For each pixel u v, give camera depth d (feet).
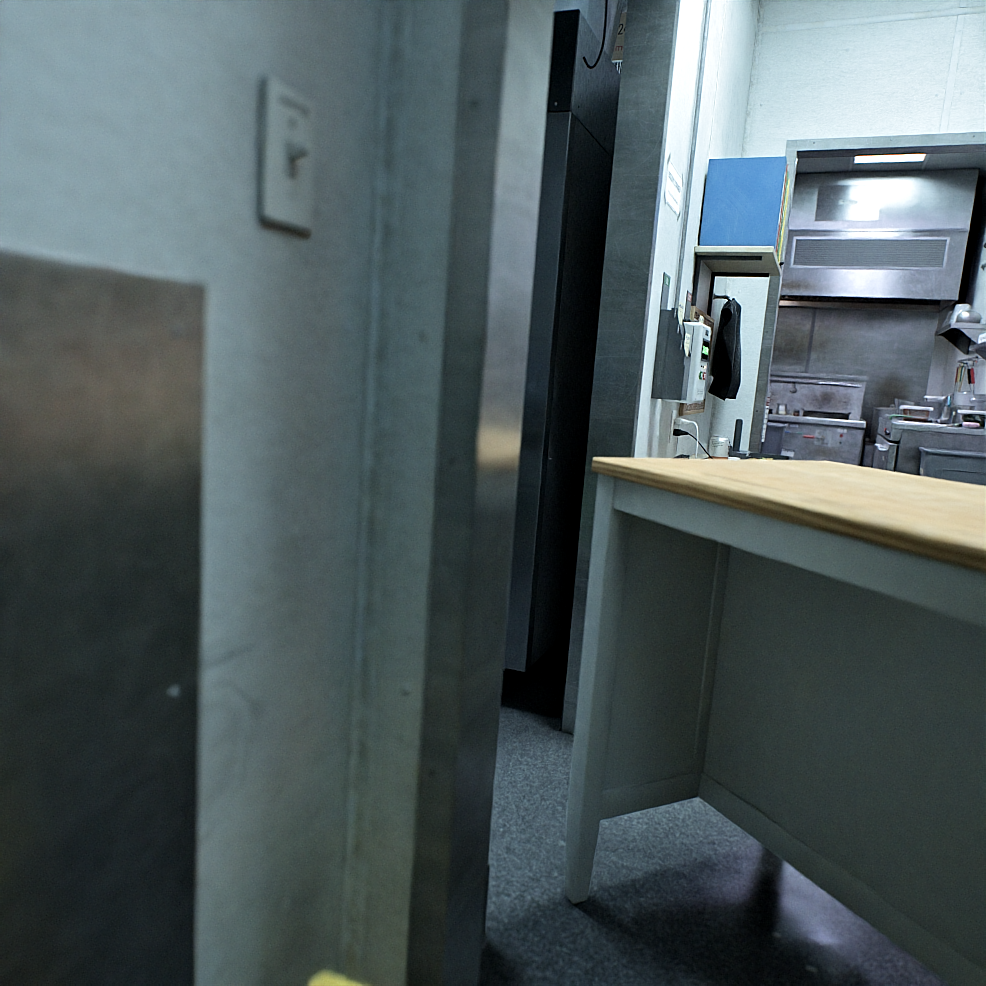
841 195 24.979
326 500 2.704
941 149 10.955
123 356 1.835
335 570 2.812
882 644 4.258
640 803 5.288
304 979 2.973
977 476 15.362
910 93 10.854
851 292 25.204
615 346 7.077
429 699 2.962
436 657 2.929
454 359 2.759
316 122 2.401
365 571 2.991
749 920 5.190
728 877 5.625
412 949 3.128
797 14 11.260
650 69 6.688
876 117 11.039
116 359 1.818
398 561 2.956
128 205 1.810
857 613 4.394
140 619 1.983
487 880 4.776
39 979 1.841
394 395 2.879
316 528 2.669
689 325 8.021
